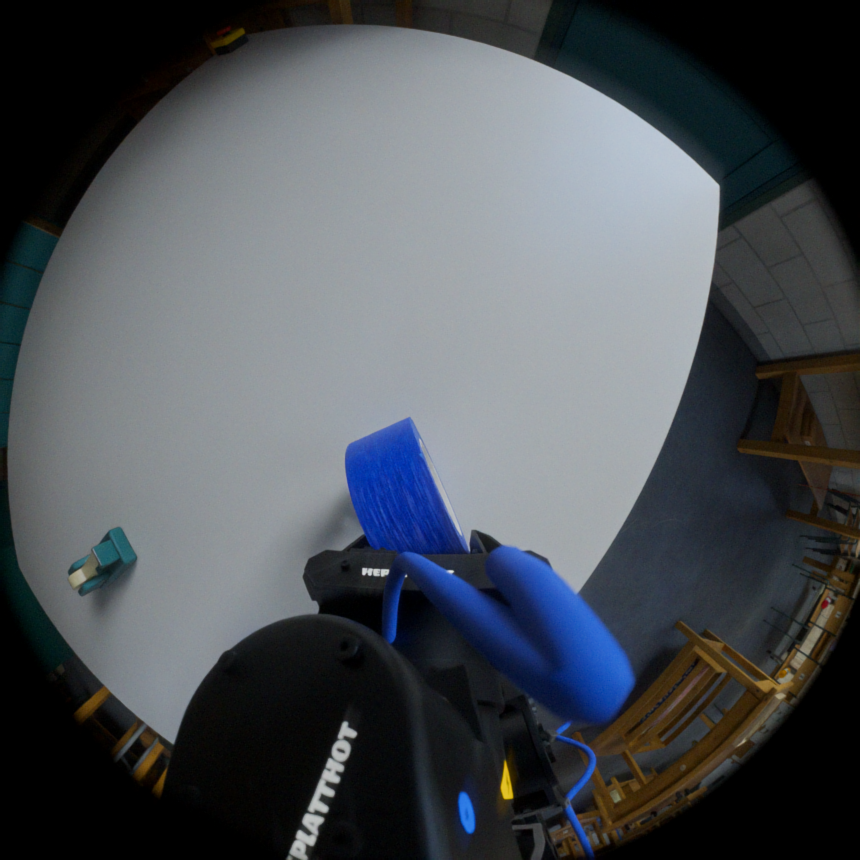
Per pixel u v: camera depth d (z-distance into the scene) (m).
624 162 0.260
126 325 0.255
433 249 0.263
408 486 0.159
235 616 0.277
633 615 1.071
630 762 0.829
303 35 0.224
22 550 0.259
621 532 1.043
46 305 0.239
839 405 0.612
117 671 0.281
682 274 0.270
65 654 0.745
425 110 0.251
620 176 0.261
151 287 0.254
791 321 0.656
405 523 0.156
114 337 0.255
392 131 0.253
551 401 0.273
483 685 0.079
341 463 0.271
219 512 0.271
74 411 0.256
